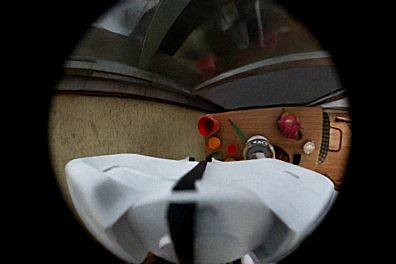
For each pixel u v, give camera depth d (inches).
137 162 2.06
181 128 16.36
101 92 4.97
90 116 4.47
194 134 19.65
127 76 6.17
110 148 6.55
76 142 3.08
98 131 5.37
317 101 7.17
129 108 8.47
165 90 11.95
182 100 15.10
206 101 19.94
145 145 10.59
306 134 5.38
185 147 17.37
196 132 20.24
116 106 7.02
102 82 4.62
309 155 4.89
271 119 9.14
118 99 7.10
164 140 13.30
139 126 9.83
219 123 16.13
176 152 15.42
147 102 10.53
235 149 12.43
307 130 5.26
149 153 11.06
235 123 13.63
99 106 5.25
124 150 8.05
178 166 2.26
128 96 7.88
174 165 2.31
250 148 6.45
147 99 10.25
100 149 5.49
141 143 10.09
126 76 6.10
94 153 4.82
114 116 6.95
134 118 9.18
